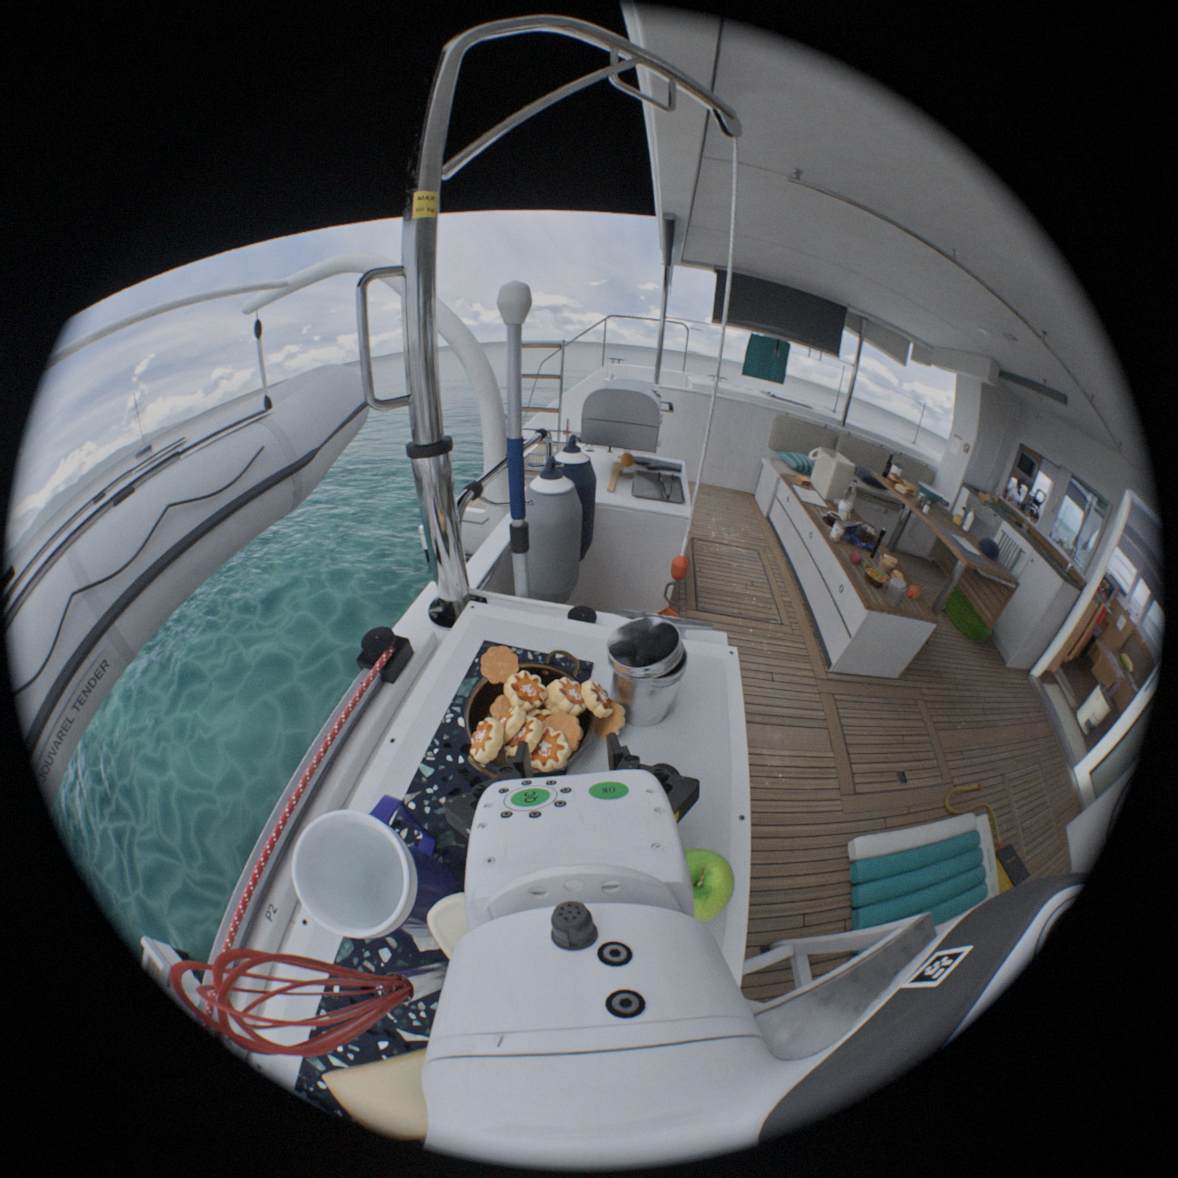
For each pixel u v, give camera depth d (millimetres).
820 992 200
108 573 325
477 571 1046
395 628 560
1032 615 1235
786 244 1258
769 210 910
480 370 1053
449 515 512
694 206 1091
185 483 572
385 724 441
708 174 736
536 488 952
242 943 123
